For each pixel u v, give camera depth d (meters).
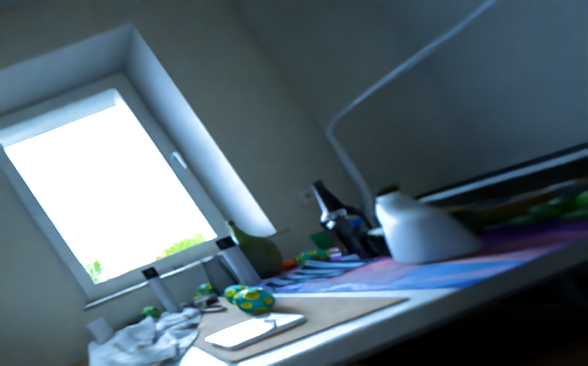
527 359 0.377
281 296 0.524
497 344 0.549
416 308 0.284
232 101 0.951
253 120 0.950
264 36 0.940
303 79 0.914
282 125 0.951
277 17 0.877
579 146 0.523
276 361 0.285
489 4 0.495
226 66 0.954
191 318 0.616
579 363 0.383
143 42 0.961
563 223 0.346
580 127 0.552
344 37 0.771
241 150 0.946
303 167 0.947
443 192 0.653
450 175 0.749
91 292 1.105
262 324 0.380
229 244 0.713
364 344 0.281
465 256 0.364
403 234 0.394
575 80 0.529
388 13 0.678
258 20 0.927
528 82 0.572
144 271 0.759
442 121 0.705
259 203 0.941
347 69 0.805
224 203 1.087
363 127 0.851
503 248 0.341
